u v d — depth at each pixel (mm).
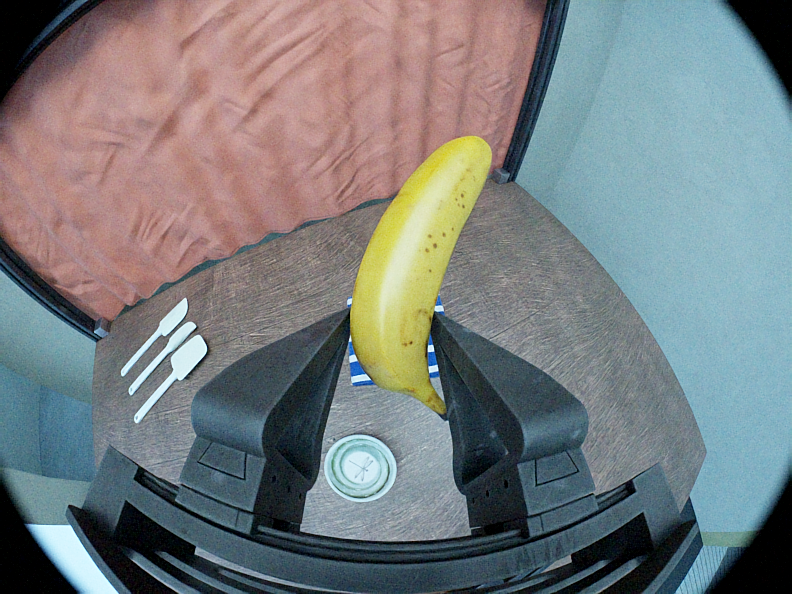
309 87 295
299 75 272
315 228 522
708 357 510
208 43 159
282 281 441
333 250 486
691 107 287
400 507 244
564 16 227
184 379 318
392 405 329
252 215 447
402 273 90
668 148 490
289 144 372
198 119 241
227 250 460
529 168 921
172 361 316
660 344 817
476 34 303
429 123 469
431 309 96
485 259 485
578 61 488
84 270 248
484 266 474
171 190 295
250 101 267
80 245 211
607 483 226
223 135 294
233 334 376
